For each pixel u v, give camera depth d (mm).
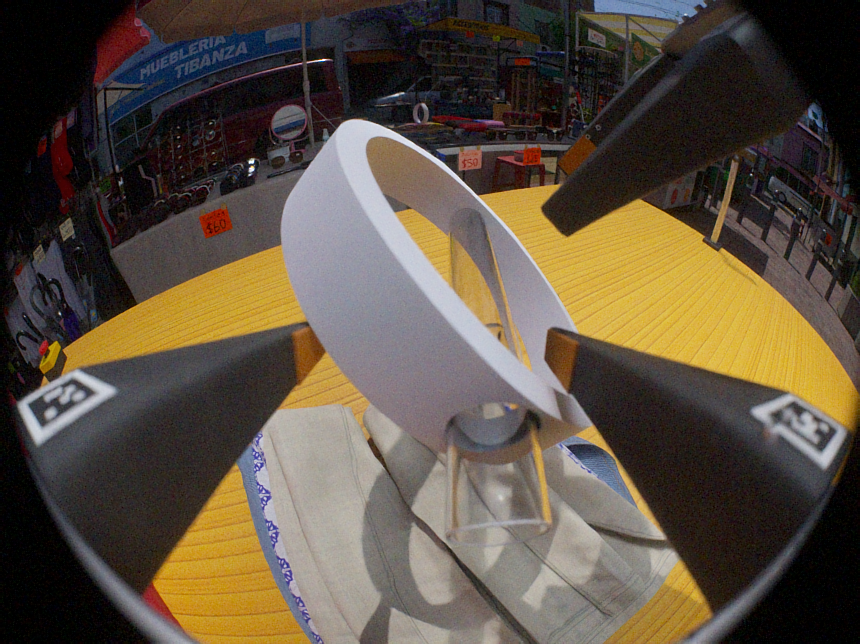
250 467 224
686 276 495
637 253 554
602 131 126
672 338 367
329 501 194
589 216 79
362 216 72
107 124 1156
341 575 148
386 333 75
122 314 425
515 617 122
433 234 591
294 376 78
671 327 385
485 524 53
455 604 149
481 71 3862
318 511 181
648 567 139
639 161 59
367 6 1763
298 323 88
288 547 156
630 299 437
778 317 390
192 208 793
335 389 323
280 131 1141
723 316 400
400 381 78
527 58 2024
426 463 237
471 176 2622
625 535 160
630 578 131
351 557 164
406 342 74
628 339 371
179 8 666
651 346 358
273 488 188
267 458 208
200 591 126
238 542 181
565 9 1417
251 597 141
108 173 1492
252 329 394
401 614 138
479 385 74
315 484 198
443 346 71
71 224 560
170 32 839
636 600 121
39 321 523
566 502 193
